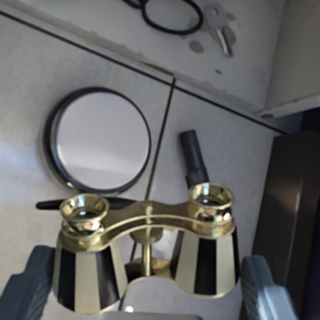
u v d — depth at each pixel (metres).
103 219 0.192
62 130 0.314
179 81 0.400
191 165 0.380
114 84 0.372
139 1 0.368
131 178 0.334
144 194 0.373
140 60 0.378
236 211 0.412
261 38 0.425
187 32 0.374
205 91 0.411
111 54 0.373
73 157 0.315
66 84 0.353
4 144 0.327
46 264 0.203
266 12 0.431
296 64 0.395
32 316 0.180
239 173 0.419
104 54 0.371
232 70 0.405
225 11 0.409
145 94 0.383
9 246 0.321
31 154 0.335
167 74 0.393
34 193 0.333
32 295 0.182
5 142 0.328
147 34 0.370
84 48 0.364
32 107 0.339
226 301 0.397
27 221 0.329
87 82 0.361
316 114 0.437
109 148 0.327
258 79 0.418
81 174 0.316
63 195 0.343
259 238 0.409
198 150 0.381
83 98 0.323
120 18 0.360
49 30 0.352
